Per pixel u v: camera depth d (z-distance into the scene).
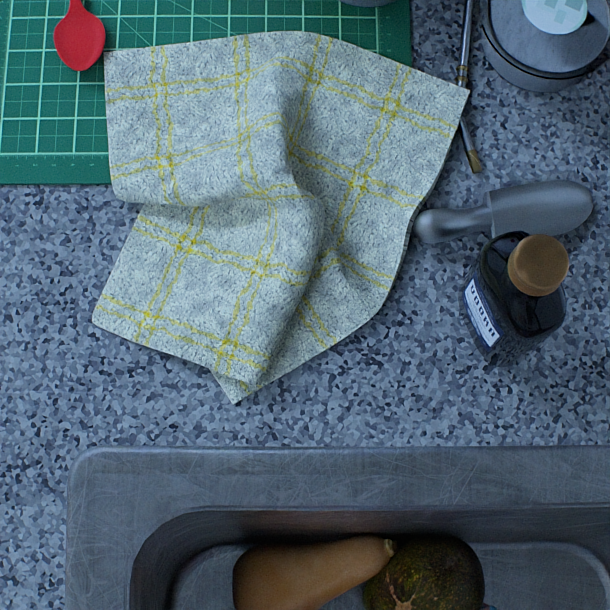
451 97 0.826
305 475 0.772
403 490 0.771
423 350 0.795
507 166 0.827
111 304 0.792
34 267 0.801
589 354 0.798
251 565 0.868
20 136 0.819
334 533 0.878
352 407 0.785
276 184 0.762
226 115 0.819
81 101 0.826
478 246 0.813
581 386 0.793
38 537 0.760
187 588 0.921
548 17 0.790
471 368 0.794
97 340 0.791
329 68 0.831
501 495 0.772
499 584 0.928
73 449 0.774
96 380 0.785
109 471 0.769
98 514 0.762
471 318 0.775
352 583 0.867
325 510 0.771
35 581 0.754
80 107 0.825
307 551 0.872
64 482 0.769
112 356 0.789
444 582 0.844
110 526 0.761
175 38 0.839
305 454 0.774
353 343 0.795
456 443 0.782
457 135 0.831
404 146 0.820
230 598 0.920
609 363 0.797
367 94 0.828
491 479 0.775
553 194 0.815
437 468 0.774
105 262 0.803
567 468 0.777
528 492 0.773
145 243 0.803
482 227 0.801
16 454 0.772
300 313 0.794
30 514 0.763
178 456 0.771
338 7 0.848
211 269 0.792
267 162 0.766
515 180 0.825
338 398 0.787
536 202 0.815
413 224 0.803
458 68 0.836
